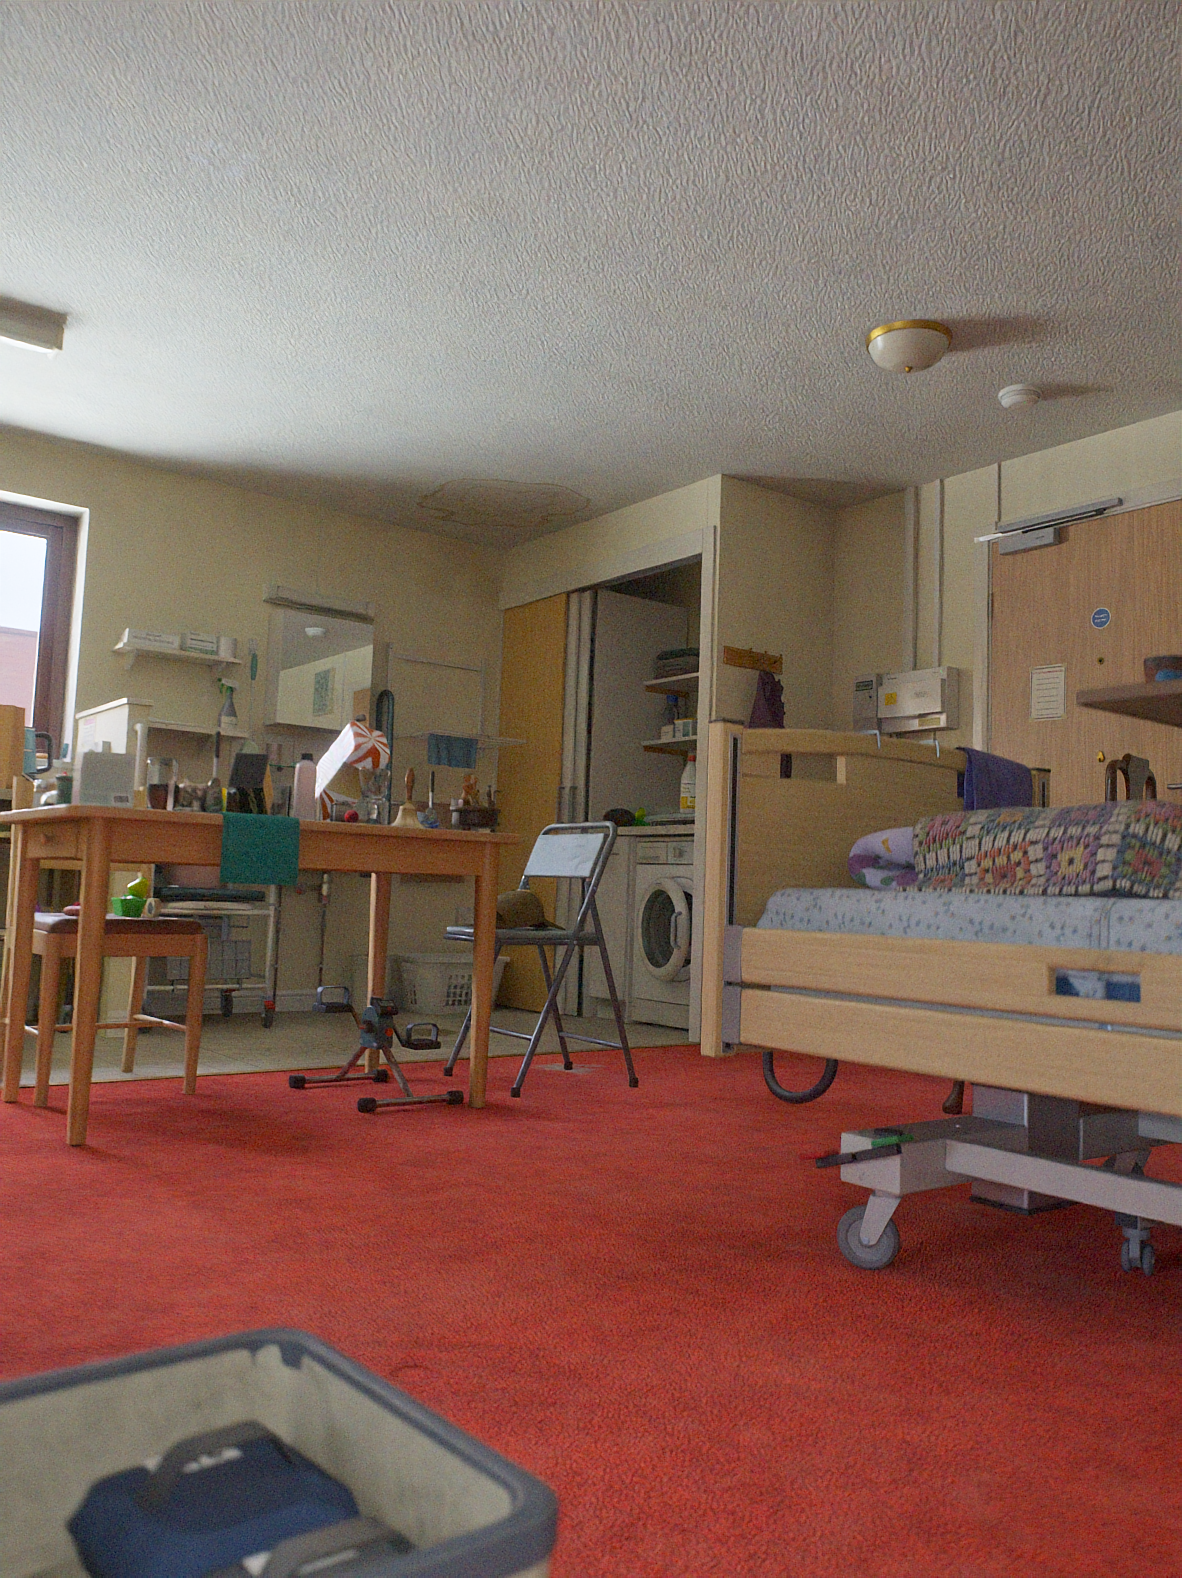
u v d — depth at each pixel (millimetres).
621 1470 1263
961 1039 1767
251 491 5624
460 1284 1836
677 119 2818
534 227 3299
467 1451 637
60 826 2931
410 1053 4329
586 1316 1717
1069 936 1707
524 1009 6063
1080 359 3974
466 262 3497
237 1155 2640
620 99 2754
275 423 4781
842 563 5542
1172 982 1533
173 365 4273
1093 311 3652
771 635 5299
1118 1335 1717
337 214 3270
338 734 5823
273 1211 2204
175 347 4127
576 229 3302
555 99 2762
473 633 6324
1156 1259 2100
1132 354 3925
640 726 6094
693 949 5027
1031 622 4751
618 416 4588
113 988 4503
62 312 3899
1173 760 4263
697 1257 2016
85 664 5137
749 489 5262
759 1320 1726
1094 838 1818
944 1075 1786
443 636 6212
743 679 5182
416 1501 665
